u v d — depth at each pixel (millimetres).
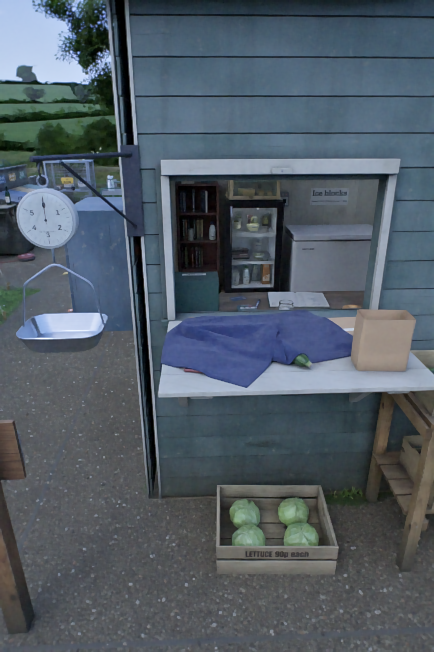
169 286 1812
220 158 1668
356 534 2091
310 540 1923
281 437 2180
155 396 2060
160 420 2112
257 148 1661
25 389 3307
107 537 2081
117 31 1497
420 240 1824
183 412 2097
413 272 1876
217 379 1411
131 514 2208
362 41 1539
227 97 1591
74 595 1816
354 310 1971
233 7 1484
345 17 1511
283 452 2213
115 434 2796
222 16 1495
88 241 1908
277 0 1482
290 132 1642
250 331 1694
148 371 2210
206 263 4919
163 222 1711
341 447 2217
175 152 1654
